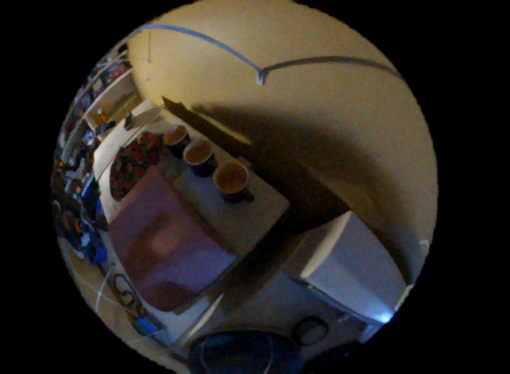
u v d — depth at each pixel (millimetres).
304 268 224
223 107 493
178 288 223
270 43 190
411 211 177
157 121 638
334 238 204
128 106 1222
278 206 476
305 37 133
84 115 525
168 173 524
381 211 285
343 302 168
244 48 234
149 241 249
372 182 268
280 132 405
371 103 153
